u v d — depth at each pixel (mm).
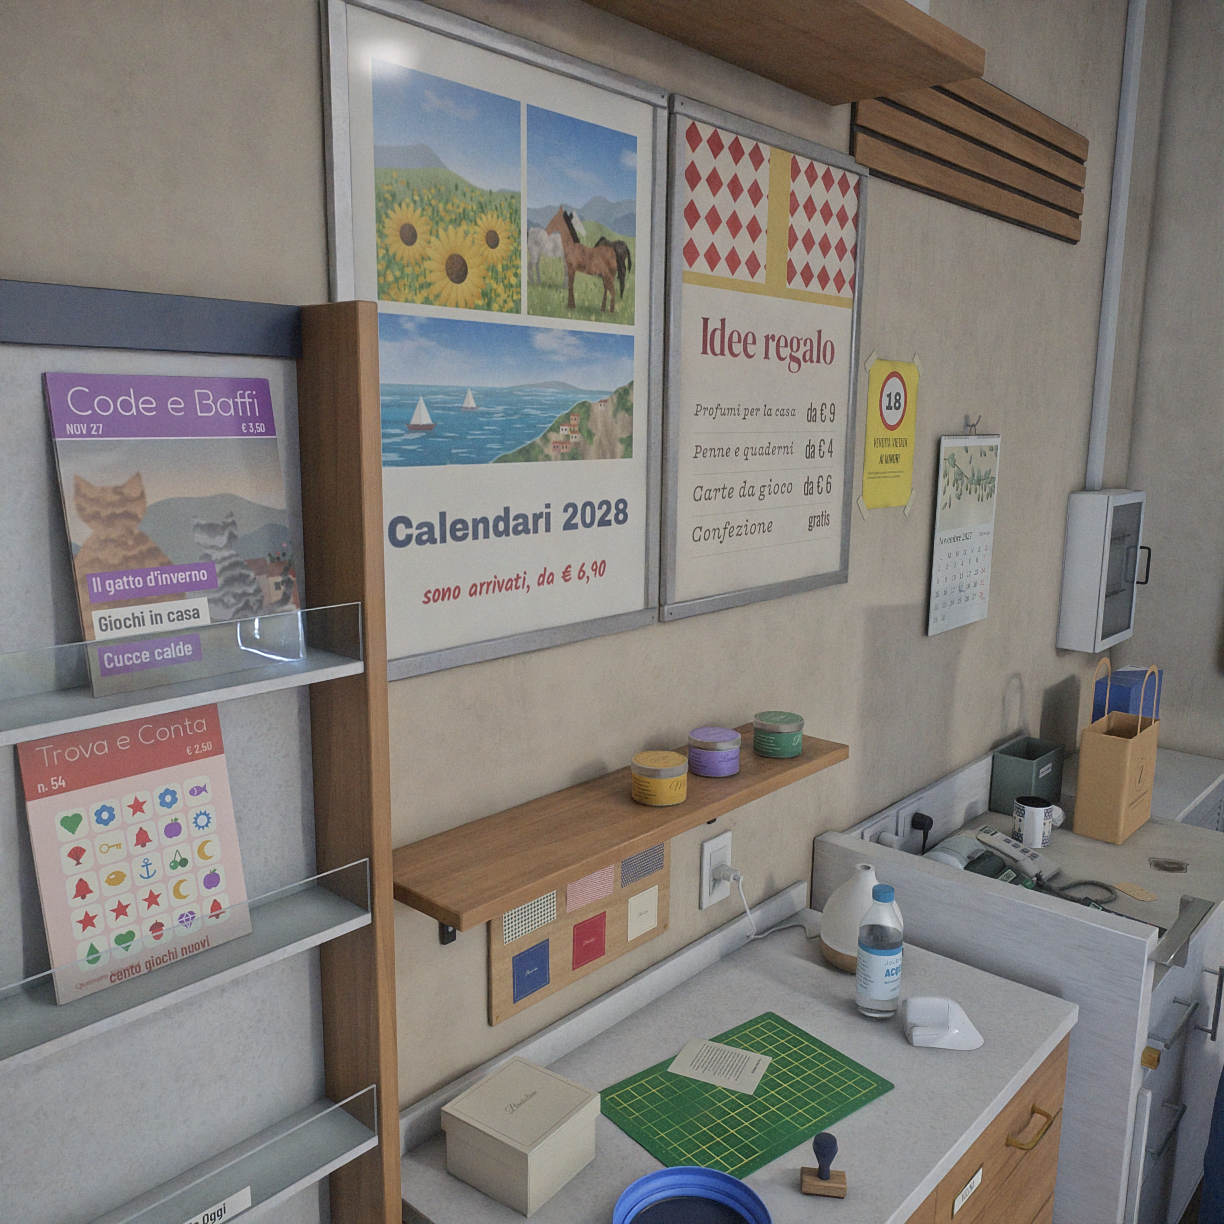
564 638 1459
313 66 1092
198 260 1030
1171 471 3144
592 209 1402
